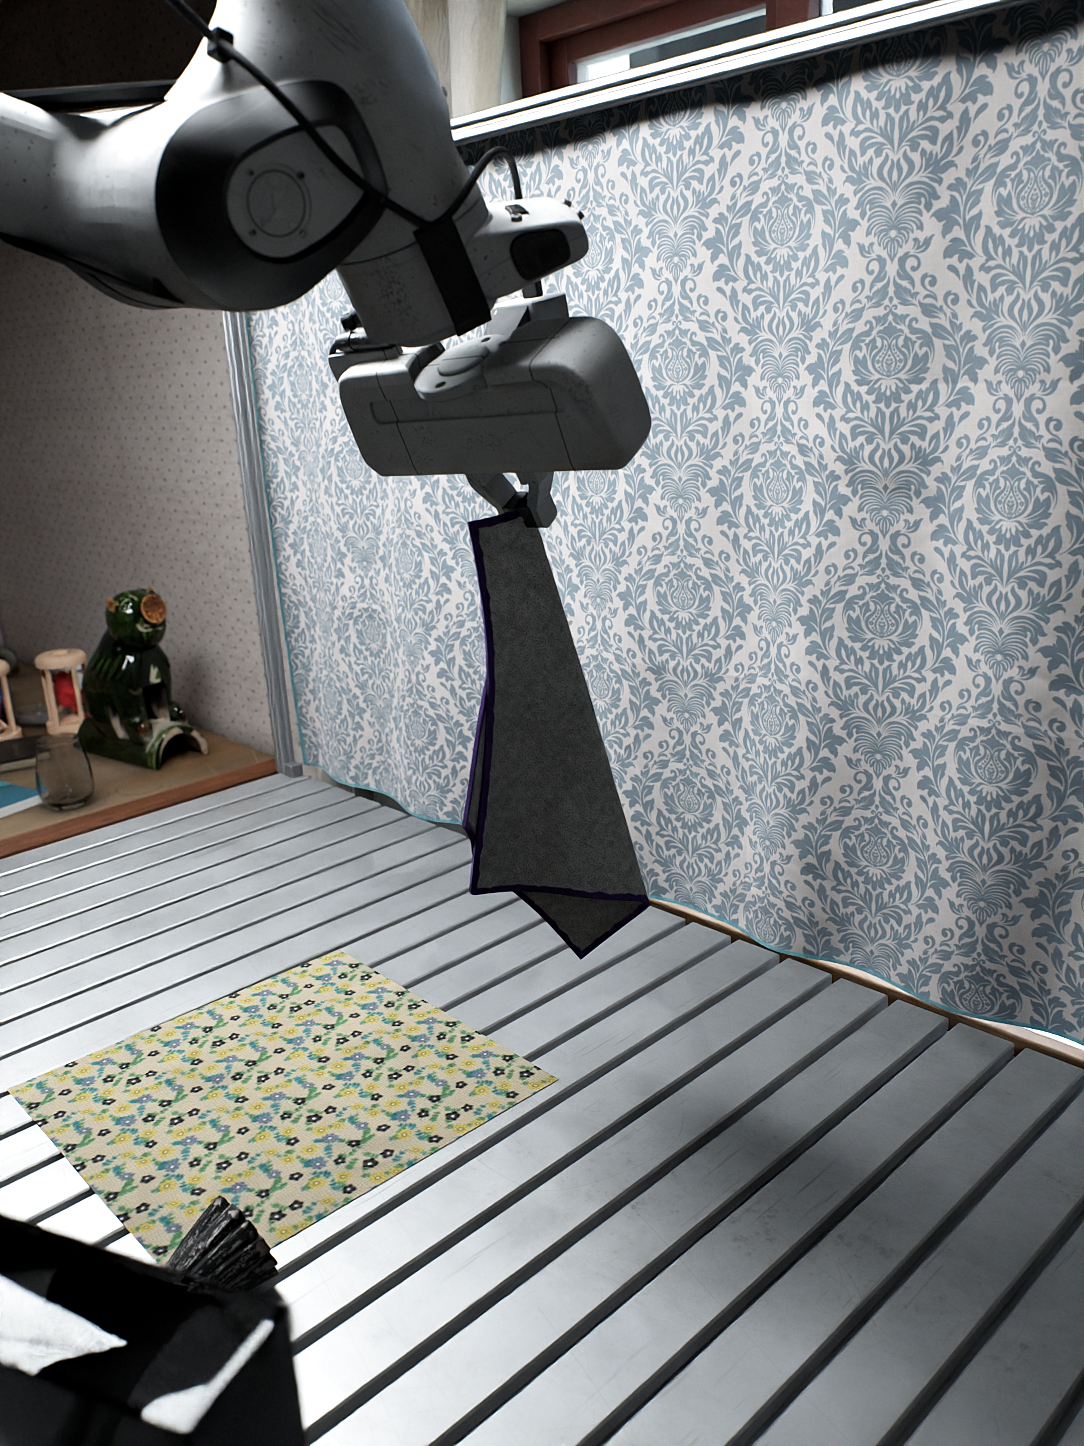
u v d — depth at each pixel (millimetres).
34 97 591
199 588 2309
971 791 918
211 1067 952
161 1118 889
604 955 1100
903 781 972
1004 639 869
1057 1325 664
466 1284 715
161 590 2430
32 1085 940
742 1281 707
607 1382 642
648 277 1020
